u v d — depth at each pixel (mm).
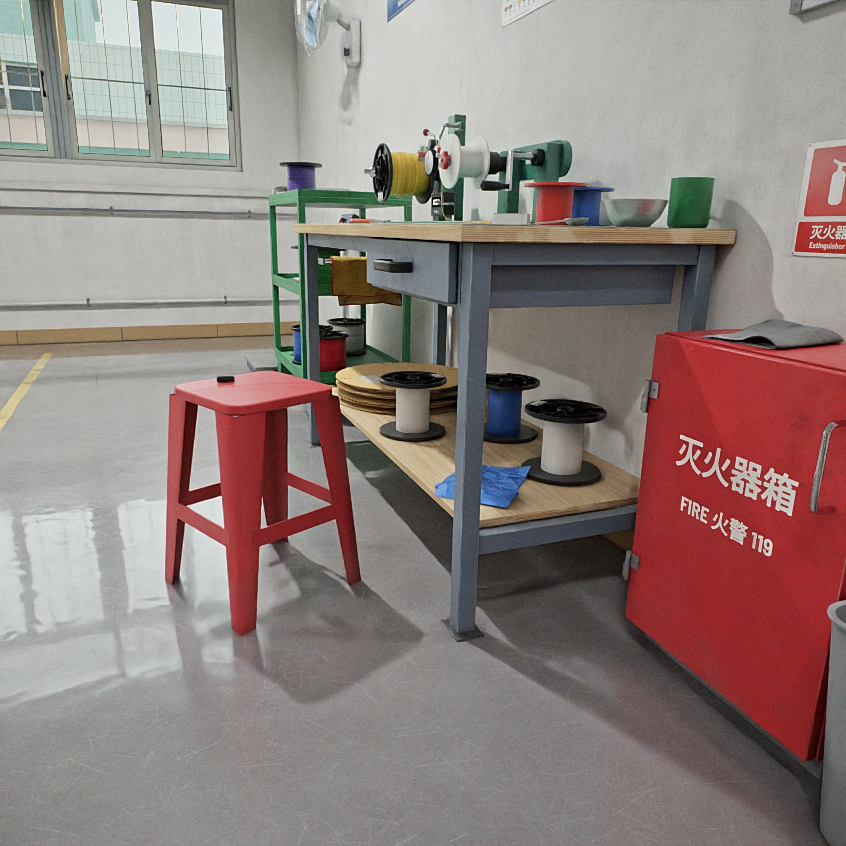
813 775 1043
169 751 1067
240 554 1345
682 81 1456
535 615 1462
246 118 4709
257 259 4974
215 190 4735
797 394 957
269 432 1683
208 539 1788
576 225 1306
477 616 1454
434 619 1440
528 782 1019
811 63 1179
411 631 1396
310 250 2379
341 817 953
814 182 1190
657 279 1387
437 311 2613
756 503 1039
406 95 2912
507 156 1725
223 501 1359
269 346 4673
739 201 1343
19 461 2344
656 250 1324
